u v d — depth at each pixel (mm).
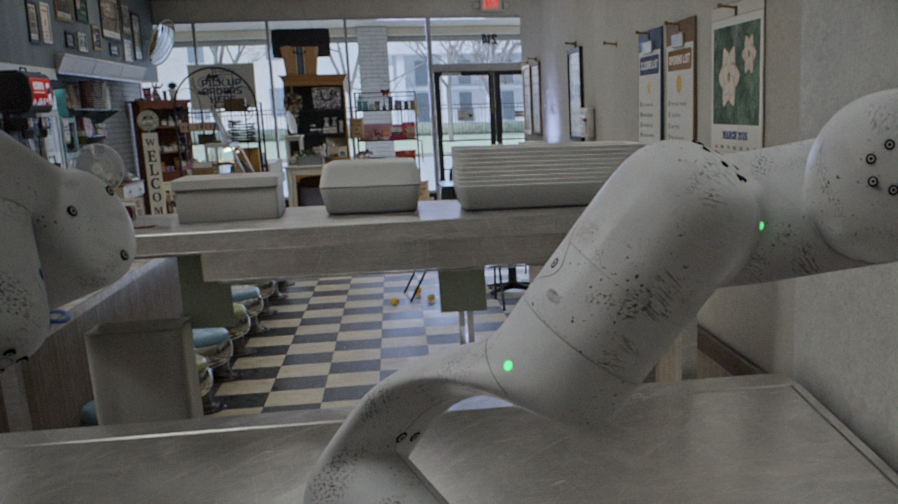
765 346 1734
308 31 14095
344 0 14227
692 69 1999
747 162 617
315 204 14286
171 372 1638
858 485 1217
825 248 611
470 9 14638
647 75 2350
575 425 555
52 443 1325
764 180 612
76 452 1297
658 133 2288
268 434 1356
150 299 5838
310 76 13661
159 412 1651
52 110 9094
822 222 516
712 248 523
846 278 1393
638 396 1492
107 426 1392
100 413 1629
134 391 1633
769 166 614
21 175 529
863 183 473
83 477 1228
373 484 593
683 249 518
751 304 1787
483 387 553
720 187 517
